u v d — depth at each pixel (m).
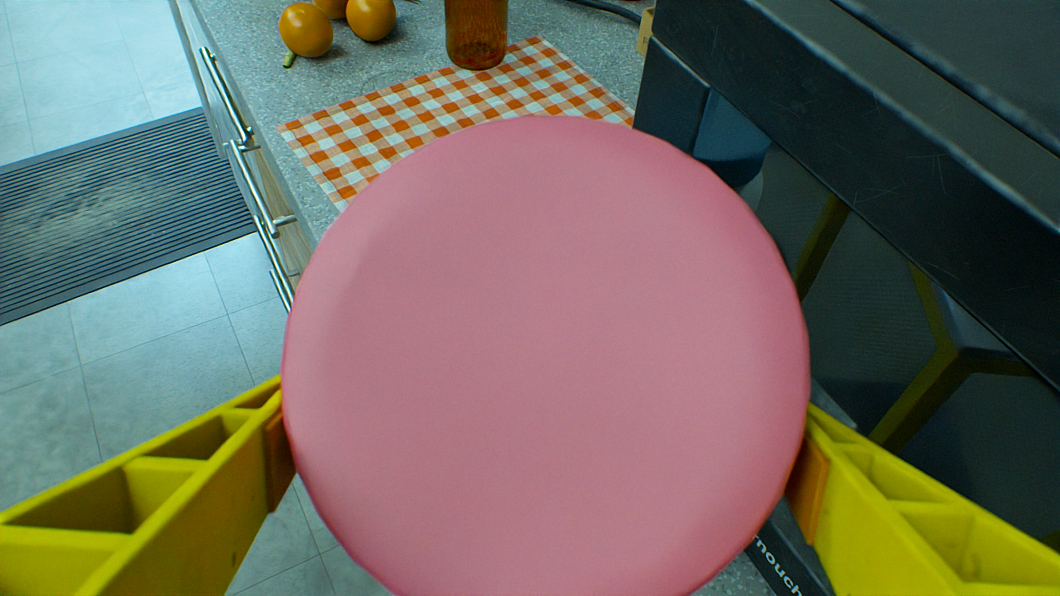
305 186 0.613
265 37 0.748
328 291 0.099
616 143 0.101
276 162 0.633
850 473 0.087
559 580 0.087
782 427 0.090
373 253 0.100
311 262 0.100
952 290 0.238
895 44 0.261
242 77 0.704
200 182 1.918
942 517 0.079
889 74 0.244
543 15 0.803
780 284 0.094
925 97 0.237
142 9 2.427
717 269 0.096
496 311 0.097
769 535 0.390
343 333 0.098
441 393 0.095
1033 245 0.209
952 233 0.231
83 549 0.064
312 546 1.340
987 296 0.228
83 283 1.685
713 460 0.090
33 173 1.906
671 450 0.091
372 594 1.292
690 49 0.311
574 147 0.101
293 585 1.294
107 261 1.729
